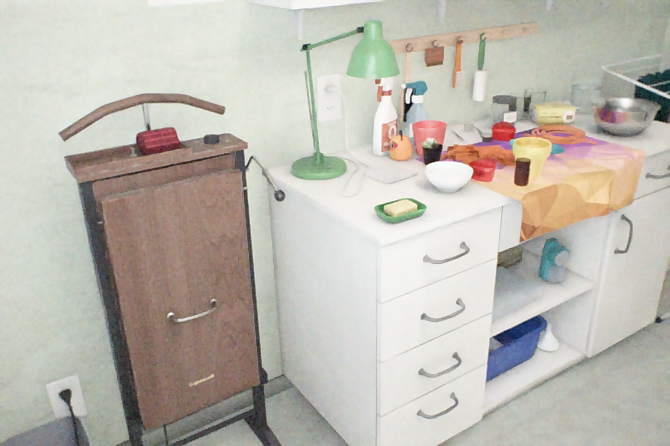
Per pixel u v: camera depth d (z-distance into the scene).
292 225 1.829
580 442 1.973
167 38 1.590
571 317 2.246
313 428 2.058
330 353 1.829
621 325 2.287
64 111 1.511
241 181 1.594
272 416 2.115
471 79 2.244
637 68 2.804
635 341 2.452
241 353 1.789
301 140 1.924
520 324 2.281
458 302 1.677
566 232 2.168
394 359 1.618
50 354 1.704
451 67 2.170
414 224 1.486
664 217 2.187
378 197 1.646
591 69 2.618
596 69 2.637
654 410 2.097
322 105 1.913
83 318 1.722
